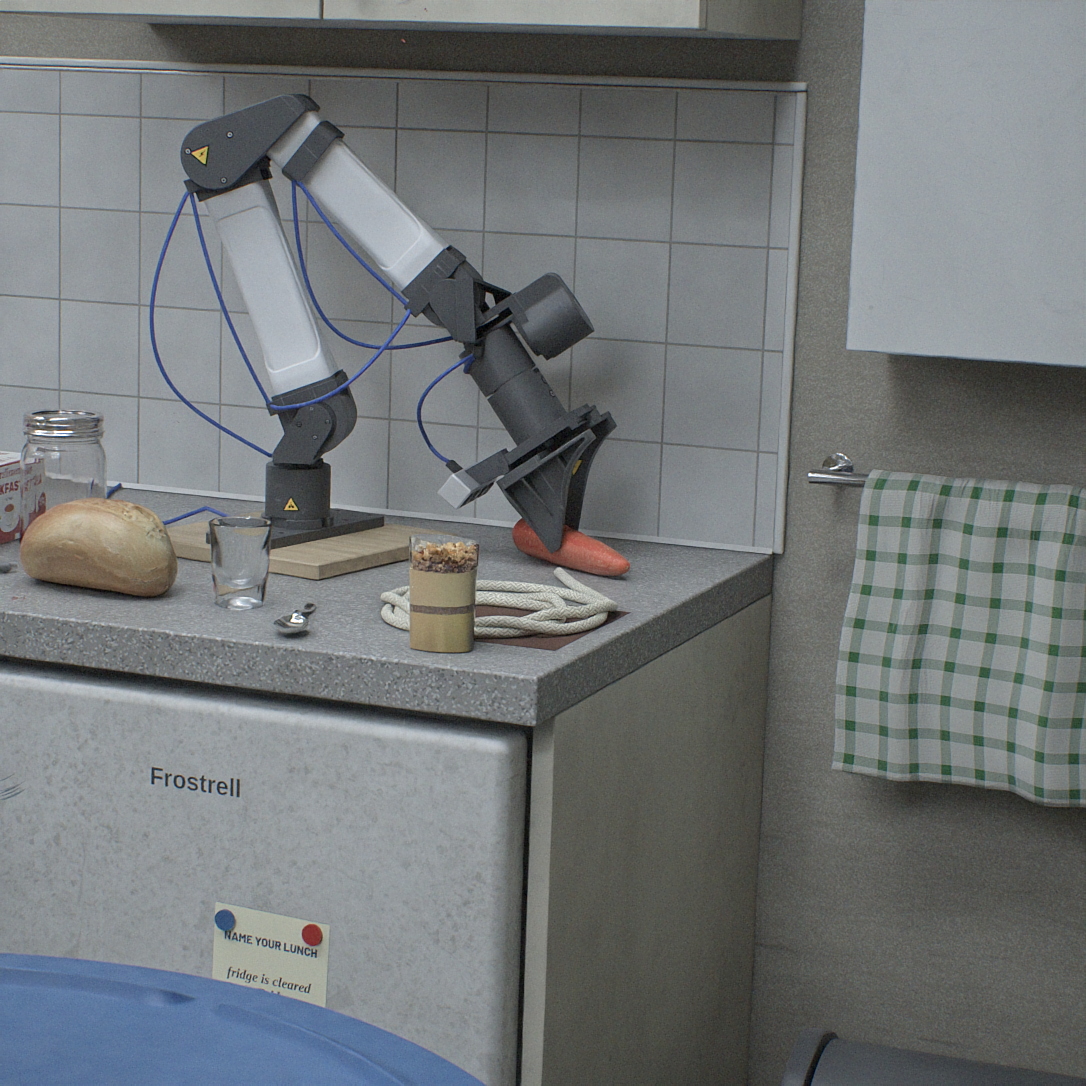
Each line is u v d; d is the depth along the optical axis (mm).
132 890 2146
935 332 2296
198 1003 1382
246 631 2103
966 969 2533
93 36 2748
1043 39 2222
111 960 2165
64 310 2802
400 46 2615
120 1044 1320
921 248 2290
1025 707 2384
